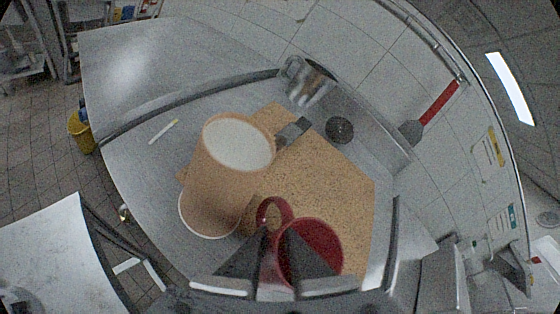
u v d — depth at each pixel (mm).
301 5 474
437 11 972
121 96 208
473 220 447
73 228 109
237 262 87
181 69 330
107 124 172
